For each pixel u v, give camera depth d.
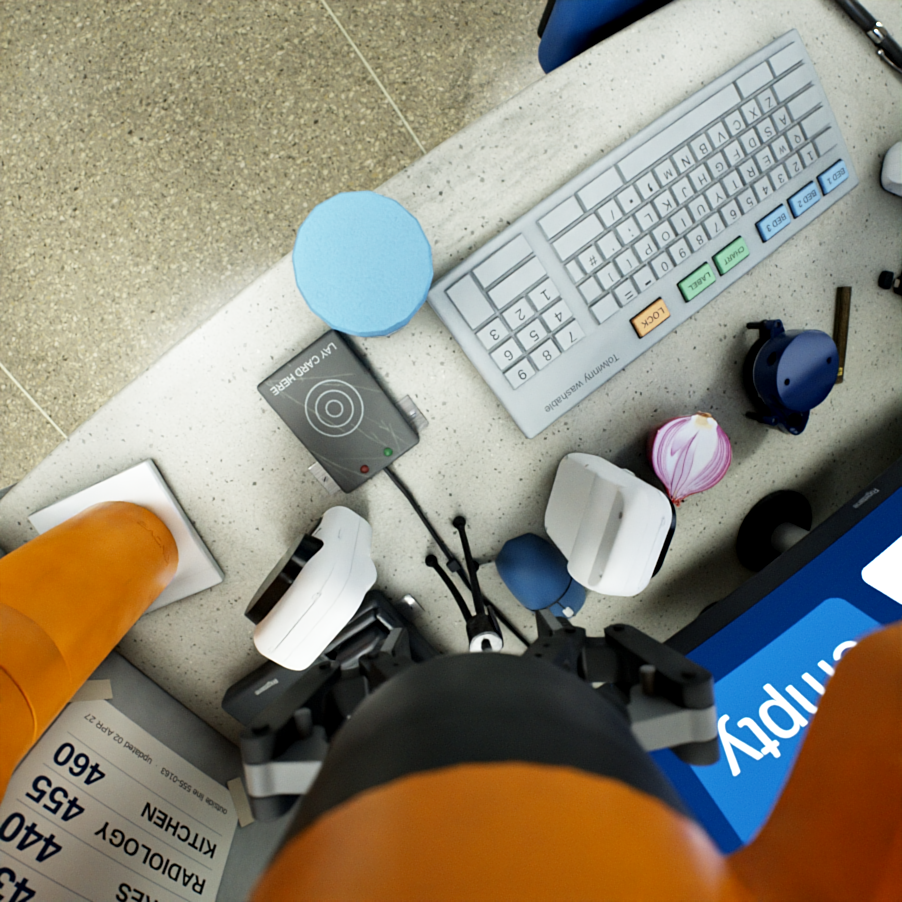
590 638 0.171
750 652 0.266
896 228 0.374
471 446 0.370
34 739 0.189
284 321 0.320
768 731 0.227
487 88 0.912
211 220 0.904
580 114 0.309
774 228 0.340
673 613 0.459
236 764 0.410
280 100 0.858
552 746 0.056
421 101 0.901
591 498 0.306
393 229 0.207
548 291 0.329
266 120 0.865
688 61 0.308
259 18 0.804
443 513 0.384
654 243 0.334
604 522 0.291
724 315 0.372
